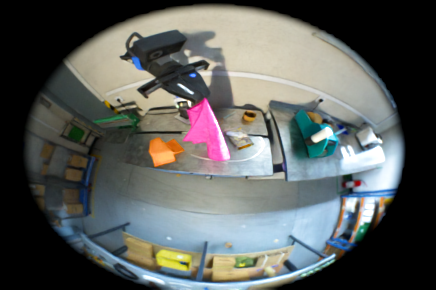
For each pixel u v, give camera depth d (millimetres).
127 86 459
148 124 644
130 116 694
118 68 286
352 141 485
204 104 170
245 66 362
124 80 407
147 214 945
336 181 984
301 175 409
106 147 1448
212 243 756
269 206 974
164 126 624
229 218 938
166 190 1115
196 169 490
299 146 485
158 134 596
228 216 952
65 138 727
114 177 1178
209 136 278
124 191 1083
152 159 520
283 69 322
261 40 167
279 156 614
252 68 368
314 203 893
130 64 288
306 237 606
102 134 1400
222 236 812
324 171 402
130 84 447
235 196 1068
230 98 652
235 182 1147
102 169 1237
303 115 480
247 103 685
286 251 449
